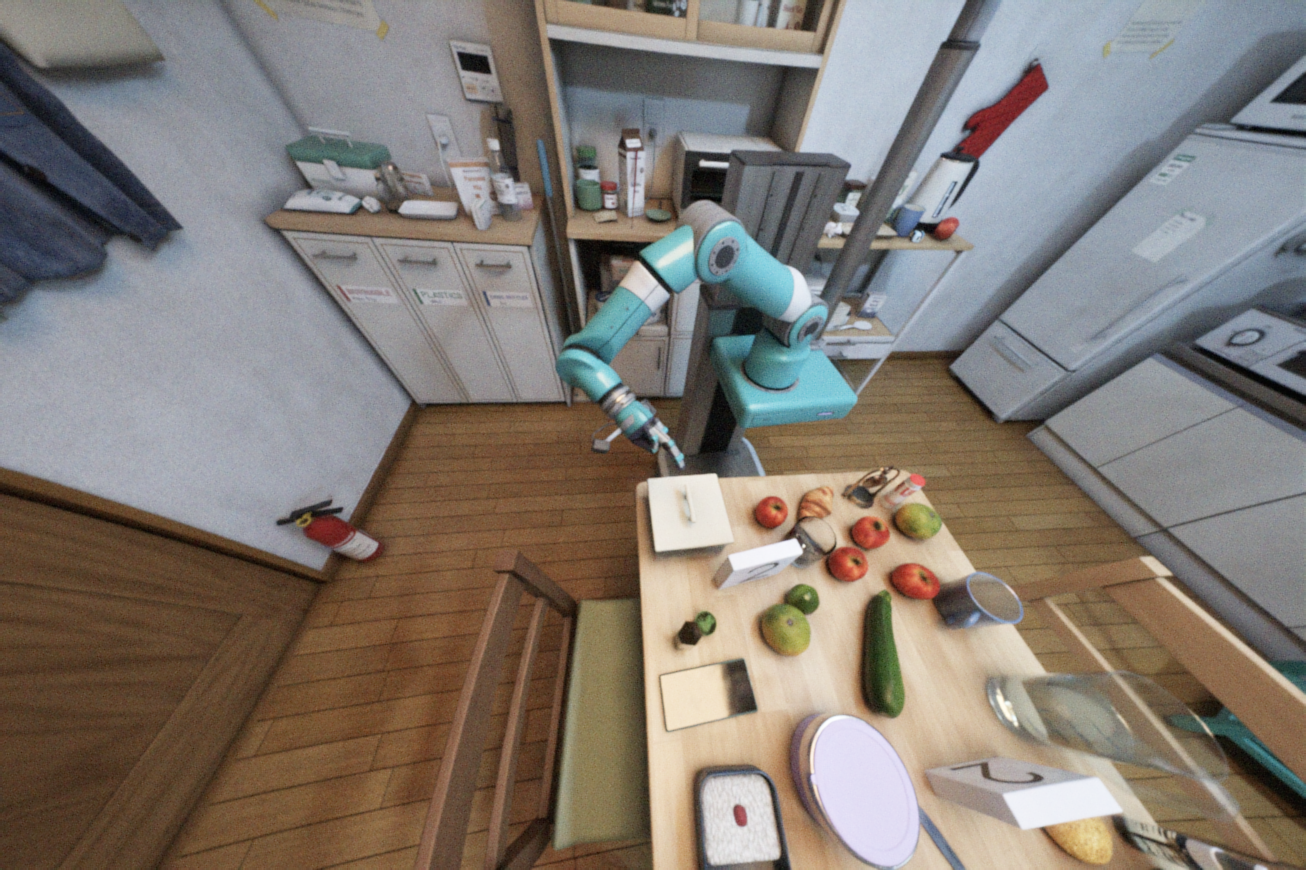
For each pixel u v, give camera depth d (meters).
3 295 0.613
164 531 0.824
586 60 1.120
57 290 0.707
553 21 0.881
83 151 0.720
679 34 0.915
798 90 1.098
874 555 0.698
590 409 1.831
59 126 0.696
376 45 1.082
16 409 0.660
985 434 1.944
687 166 1.115
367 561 1.258
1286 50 1.362
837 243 1.261
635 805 0.628
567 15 0.876
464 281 1.231
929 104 0.545
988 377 2.015
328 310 1.253
